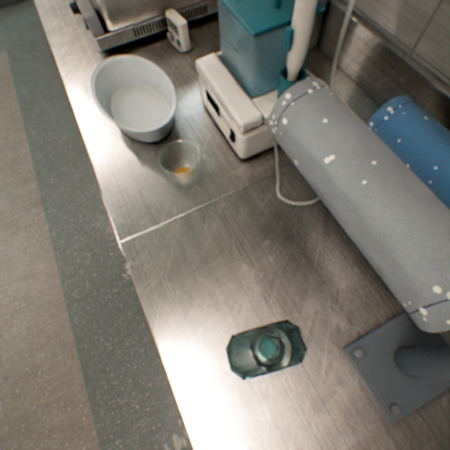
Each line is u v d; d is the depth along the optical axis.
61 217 1.540
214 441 0.351
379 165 0.259
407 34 0.484
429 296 0.226
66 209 1.560
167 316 0.419
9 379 1.208
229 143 0.554
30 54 2.181
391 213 0.244
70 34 0.738
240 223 0.478
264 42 0.548
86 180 1.638
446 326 0.220
